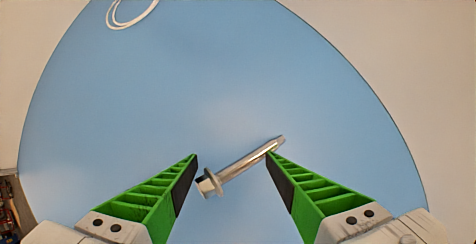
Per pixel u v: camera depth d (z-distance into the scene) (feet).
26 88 0.792
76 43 0.864
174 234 0.701
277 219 0.668
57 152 0.811
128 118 0.764
